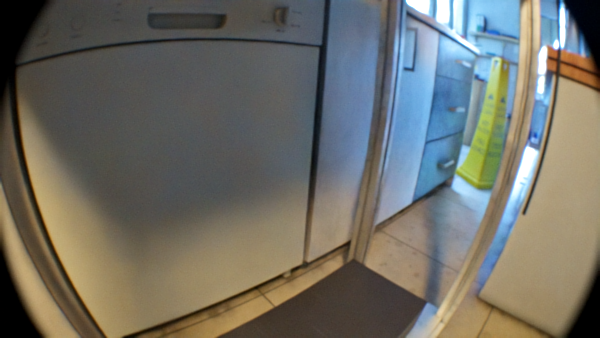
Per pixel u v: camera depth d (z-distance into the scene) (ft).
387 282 1.756
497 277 2.269
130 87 1.143
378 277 1.805
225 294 2.059
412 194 3.885
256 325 1.375
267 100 1.733
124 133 1.202
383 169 2.032
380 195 2.130
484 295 2.401
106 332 1.370
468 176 5.652
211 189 1.681
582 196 1.466
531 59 1.001
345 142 2.418
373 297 1.625
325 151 2.284
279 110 1.824
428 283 2.784
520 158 1.195
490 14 9.378
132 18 0.994
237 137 1.684
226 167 1.703
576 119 1.423
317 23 1.741
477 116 8.335
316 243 2.656
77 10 0.772
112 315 1.390
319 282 1.749
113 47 1.002
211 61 1.392
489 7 9.267
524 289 2.002
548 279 1.773
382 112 1.838
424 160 3.787
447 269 2.993
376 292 1.667
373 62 2.311
